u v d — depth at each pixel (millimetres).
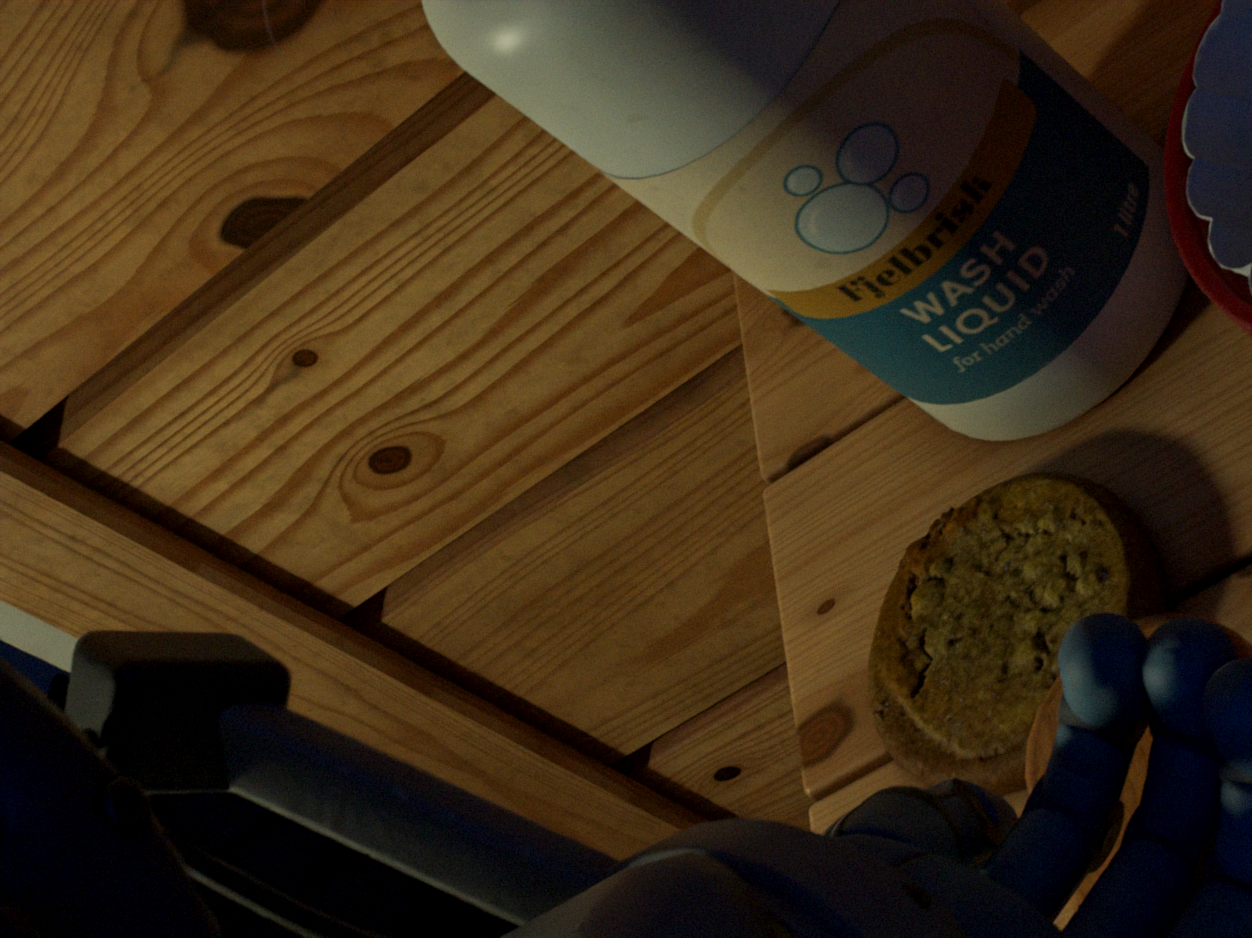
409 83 693
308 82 690
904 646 596
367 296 756
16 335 759
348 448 809
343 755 324
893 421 649
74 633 854
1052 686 510
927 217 547
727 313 772
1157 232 586
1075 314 577
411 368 782
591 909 279
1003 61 551
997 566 585
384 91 695
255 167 713
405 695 895
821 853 305
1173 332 593
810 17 513
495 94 698
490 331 771
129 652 322
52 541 816
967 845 411
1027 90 556
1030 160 556
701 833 313
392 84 693
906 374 593
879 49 525
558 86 513
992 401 596
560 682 916
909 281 559
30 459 796
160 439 799
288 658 873
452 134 709
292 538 842
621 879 284
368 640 881
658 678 918
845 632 628
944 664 584
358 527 840
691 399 807
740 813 992
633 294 763
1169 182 491
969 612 585
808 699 627
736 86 514
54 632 863
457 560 861
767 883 300
